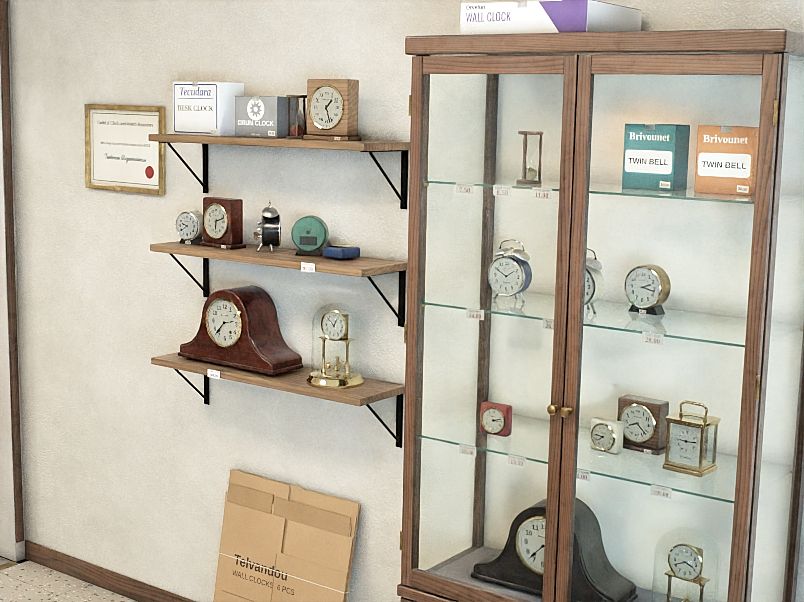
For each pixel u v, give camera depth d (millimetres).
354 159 3493
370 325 3529
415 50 2848
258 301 3630
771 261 2441
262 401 3823
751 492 2507
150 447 4166
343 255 3402
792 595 2830
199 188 3879
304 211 3628
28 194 4403
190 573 4120
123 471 4266
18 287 4502
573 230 2669
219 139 3492
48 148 4305
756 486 2521
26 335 4507
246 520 3827
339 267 3282
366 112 3448
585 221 2654
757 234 2424
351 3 3434
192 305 3960
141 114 3993
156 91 3944
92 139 4152
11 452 4567
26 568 4577
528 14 2711
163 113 3923
